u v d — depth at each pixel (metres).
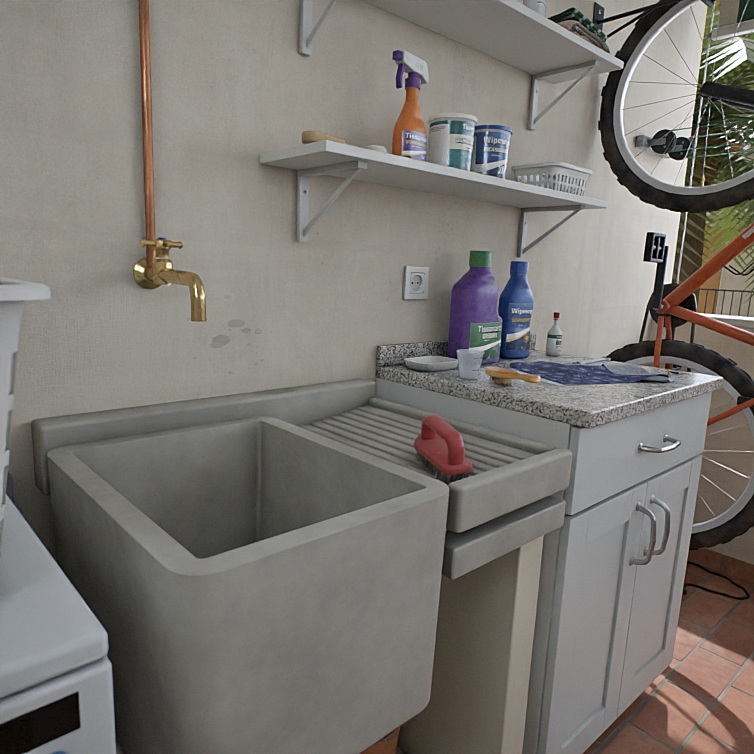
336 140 1.116
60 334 0.956
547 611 1.141
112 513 0.688
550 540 1.120
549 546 1.123
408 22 1.333
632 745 1.459
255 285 1.181
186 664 0.582
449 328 1.506
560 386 1.262
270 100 1.137
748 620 2.020
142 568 0.622
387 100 1.329
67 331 0.962
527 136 1.693
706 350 1.736
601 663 1.317
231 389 1.182
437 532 0.792
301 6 1.140
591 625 1.246
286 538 0.643
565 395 1.169
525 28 1.345
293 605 0.642
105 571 0.724
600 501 1.182
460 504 0.819
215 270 1.118
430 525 0.779
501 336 1.633
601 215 2.044
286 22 1.133
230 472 1.101
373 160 1.061
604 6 1.848
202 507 1.072
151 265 1.016
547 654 1.157
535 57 1.522
